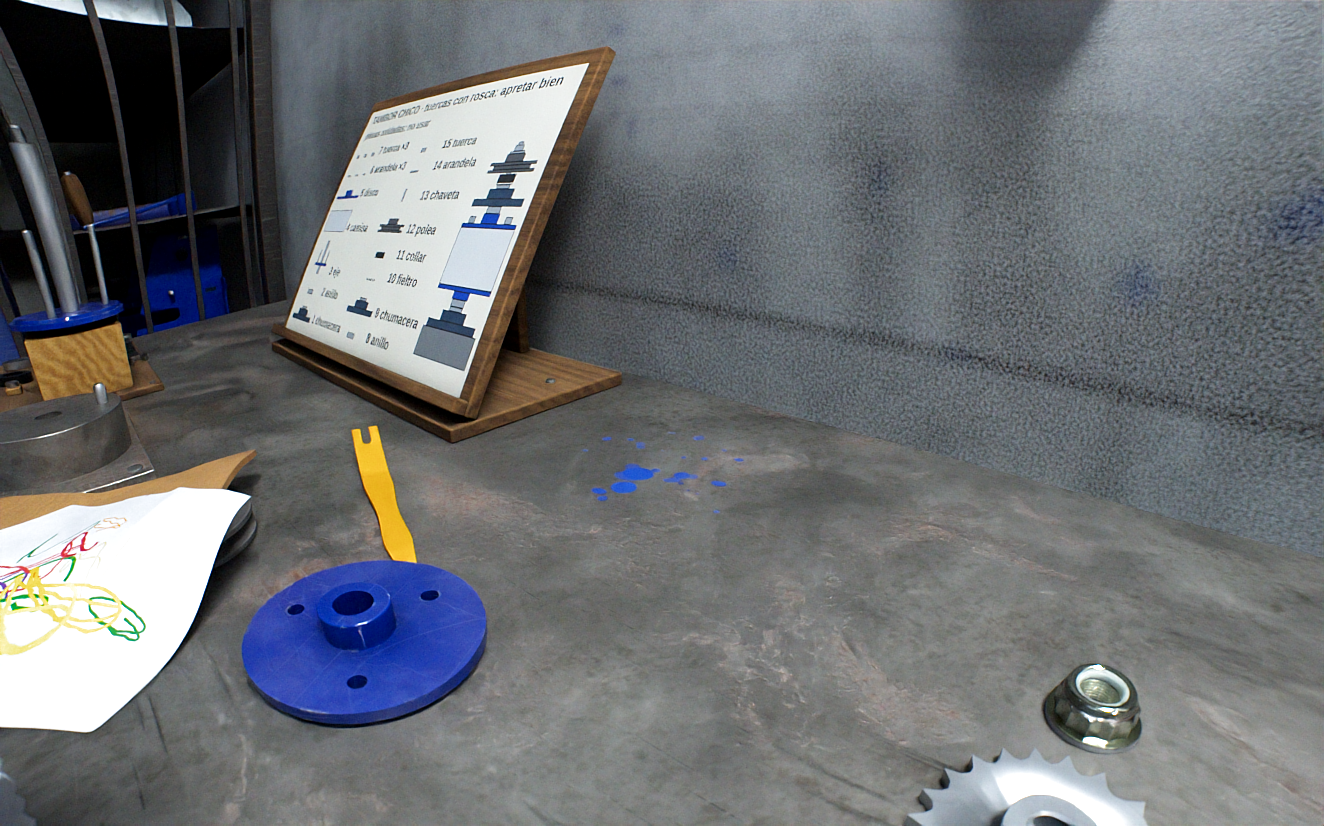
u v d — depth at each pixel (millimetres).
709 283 593
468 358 545
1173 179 322
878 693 262
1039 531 371
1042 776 198
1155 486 370
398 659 276
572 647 303
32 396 639
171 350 855
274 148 1244
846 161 477
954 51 395
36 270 575
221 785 207
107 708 236
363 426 565
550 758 237
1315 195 285
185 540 307
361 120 950
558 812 212
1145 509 378
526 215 550
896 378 495
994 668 266
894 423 505
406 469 484
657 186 603
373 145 794
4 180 2467
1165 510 368
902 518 401
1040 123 371
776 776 225
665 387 643
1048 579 324
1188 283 331
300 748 230
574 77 565
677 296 621
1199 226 319
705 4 515
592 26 602
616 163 629
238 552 363
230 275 1679
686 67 547
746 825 204
